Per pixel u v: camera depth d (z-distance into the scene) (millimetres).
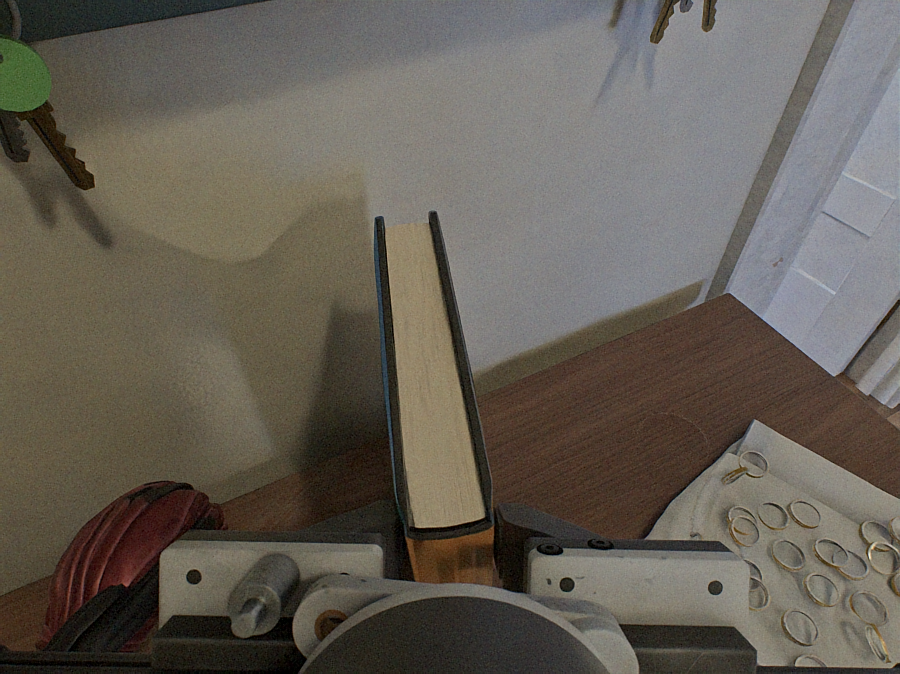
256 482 471
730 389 476
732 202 509
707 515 392
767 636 338
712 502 399
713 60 384
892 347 1326
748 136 456
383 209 345
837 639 338
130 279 302
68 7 208
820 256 1378
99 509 409
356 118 298
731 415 459
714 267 573
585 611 91
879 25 410
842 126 476
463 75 309
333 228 338
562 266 461
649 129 400
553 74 334
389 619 78
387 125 309
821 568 366
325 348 402
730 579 108
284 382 407
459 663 65
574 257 460
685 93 393
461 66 305
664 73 372
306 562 108
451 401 188
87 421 352
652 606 108
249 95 267
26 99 200
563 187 401
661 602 108
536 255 437
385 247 258
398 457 170
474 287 430
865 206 1232
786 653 331
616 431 452
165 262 304
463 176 355
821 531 381
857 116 480
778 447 423
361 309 392
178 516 275
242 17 245
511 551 159
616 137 391
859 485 396
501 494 417
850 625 343
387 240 256
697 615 108
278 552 108
